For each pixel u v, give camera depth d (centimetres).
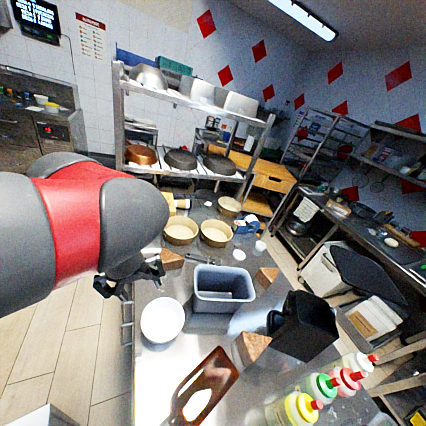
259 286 81.3
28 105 182.3
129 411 97.7
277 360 59.2
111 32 207.1
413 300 181.8
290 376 56.5
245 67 272.7
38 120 180.4
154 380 47.2
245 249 98.8
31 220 9.1
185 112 284.7
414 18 146.8
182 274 75.1
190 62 247.6
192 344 56.1
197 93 95.1
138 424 40.7
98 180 14.4
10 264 8.5
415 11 139.5
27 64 201.7
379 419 54.1
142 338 53.7
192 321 61.5
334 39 208.6
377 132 199.2
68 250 10.8
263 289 80.5
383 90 205.8
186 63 246.8
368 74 219.1
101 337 119.5
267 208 236.6
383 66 206.1
